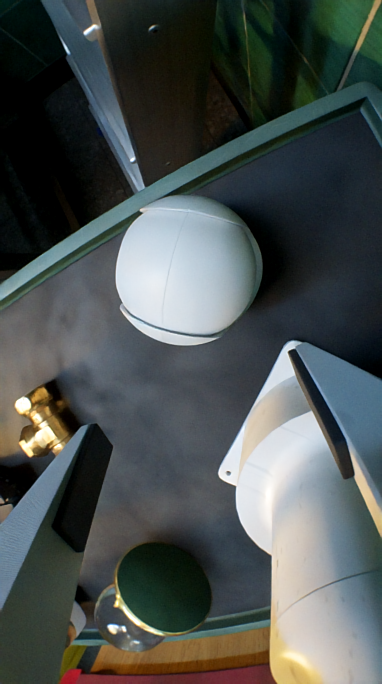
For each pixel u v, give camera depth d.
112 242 0.274
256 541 0.218
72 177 1.061
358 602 0.091
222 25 0.511
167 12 0.162
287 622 0.104
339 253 0.244
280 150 0.237
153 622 0.240
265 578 0.311
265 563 0.307
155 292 0.155
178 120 0.303
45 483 0.069
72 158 1.049
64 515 0.060
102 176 1.044
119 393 0.298
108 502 0.325
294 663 0.090
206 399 0.285
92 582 0.357
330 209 0.239
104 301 0.285
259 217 0.250
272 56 0.400
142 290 0.158
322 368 0.065
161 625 0.240
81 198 1.070
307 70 0.330
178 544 0.320
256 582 0.314
